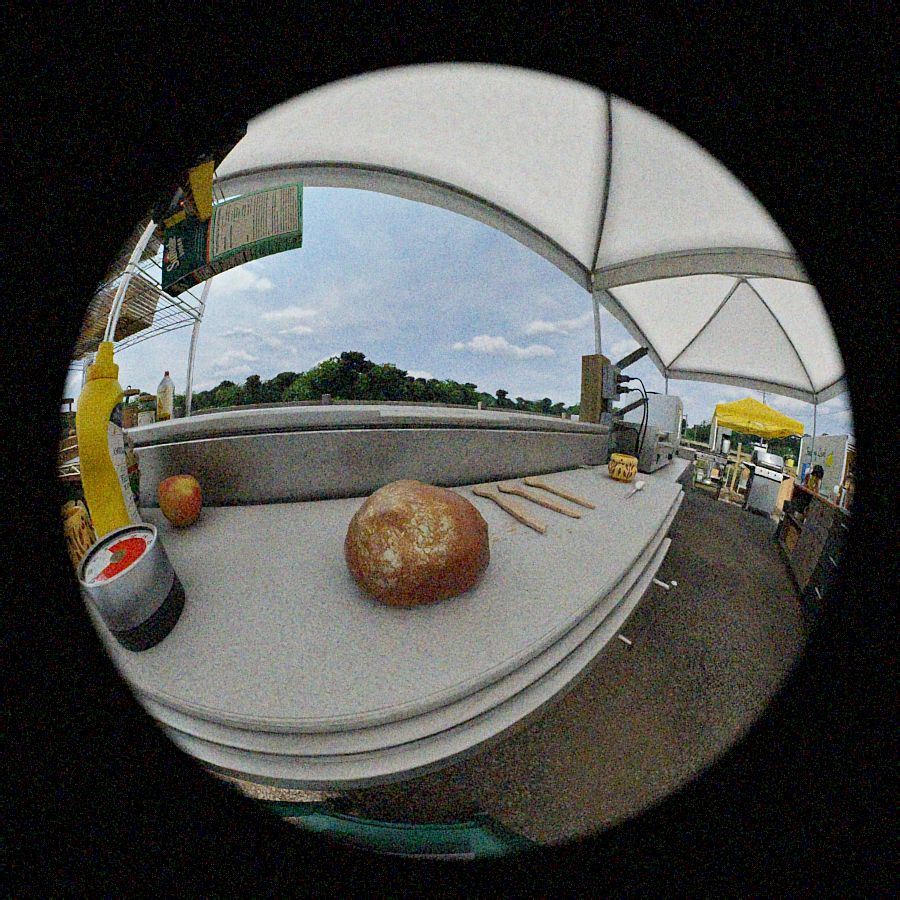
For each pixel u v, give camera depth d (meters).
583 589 0.123
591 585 0.126
